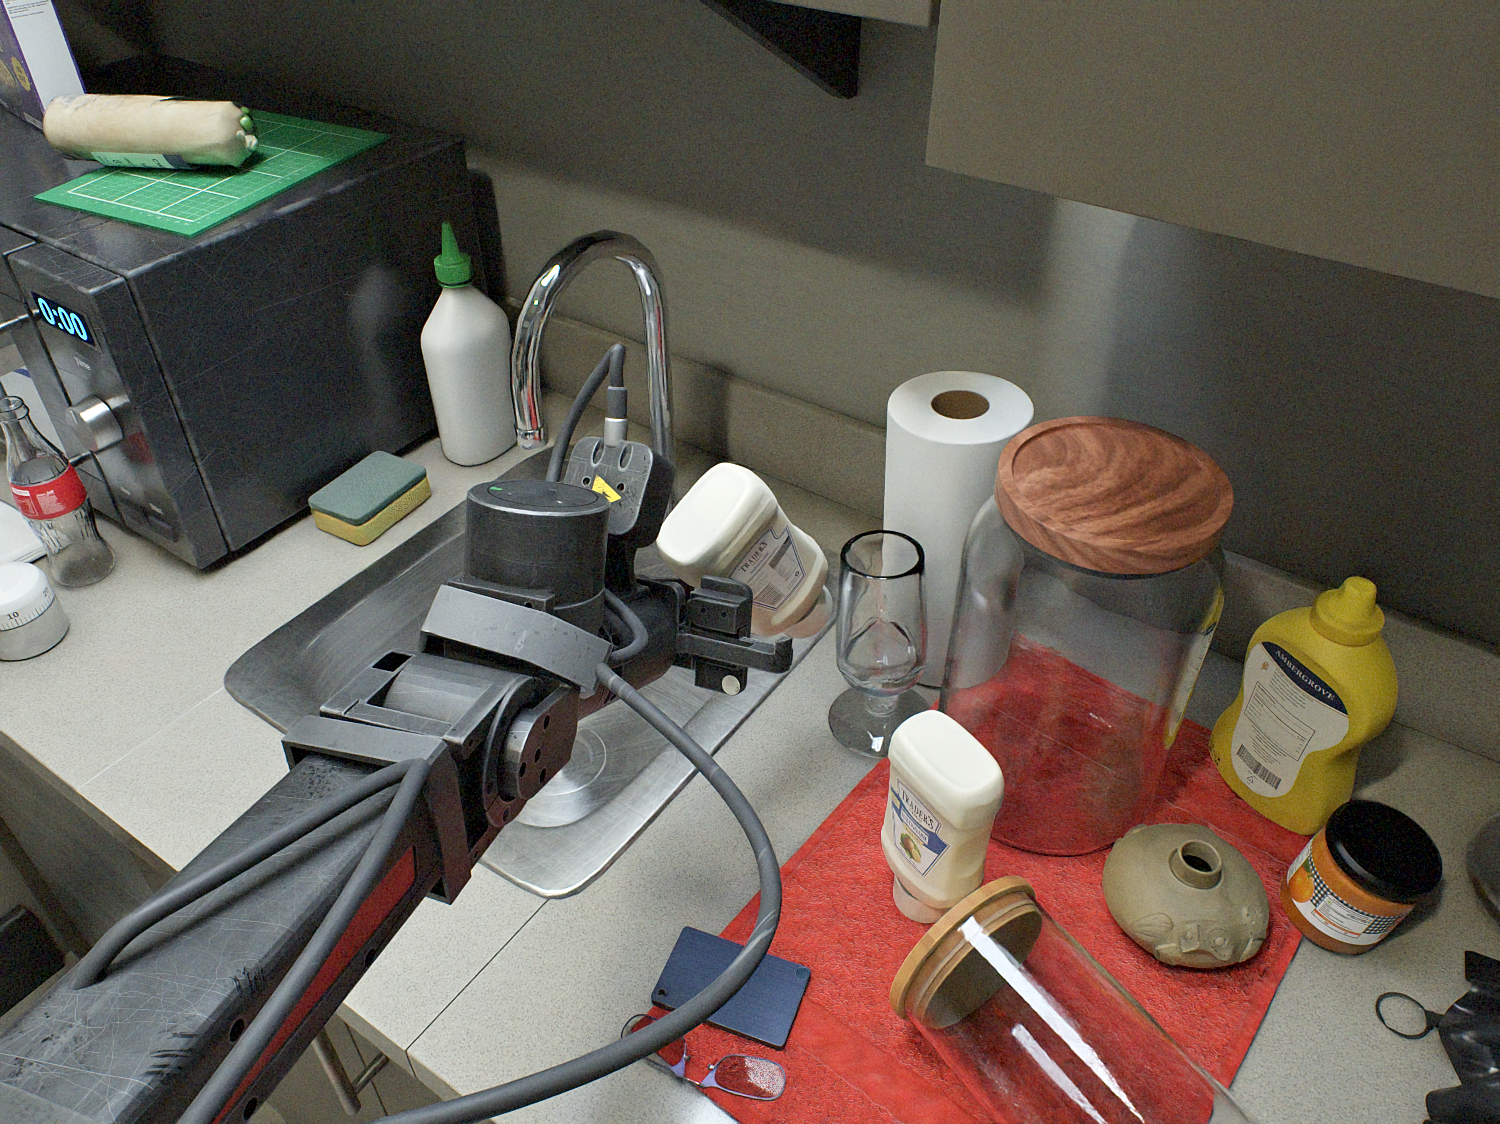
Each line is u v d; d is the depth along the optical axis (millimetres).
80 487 962
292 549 1038
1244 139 427
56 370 941
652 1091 658
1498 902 736
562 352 1200
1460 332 714
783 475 1109
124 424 914
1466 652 807
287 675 910
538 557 478
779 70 890
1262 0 400
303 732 406
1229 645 918
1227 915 687
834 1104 647
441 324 1047
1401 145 399
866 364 996
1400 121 395
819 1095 651
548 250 1151
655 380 939
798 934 730
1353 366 762
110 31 1304
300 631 949
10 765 1251
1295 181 425
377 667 451
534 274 1183
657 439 976
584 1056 287
